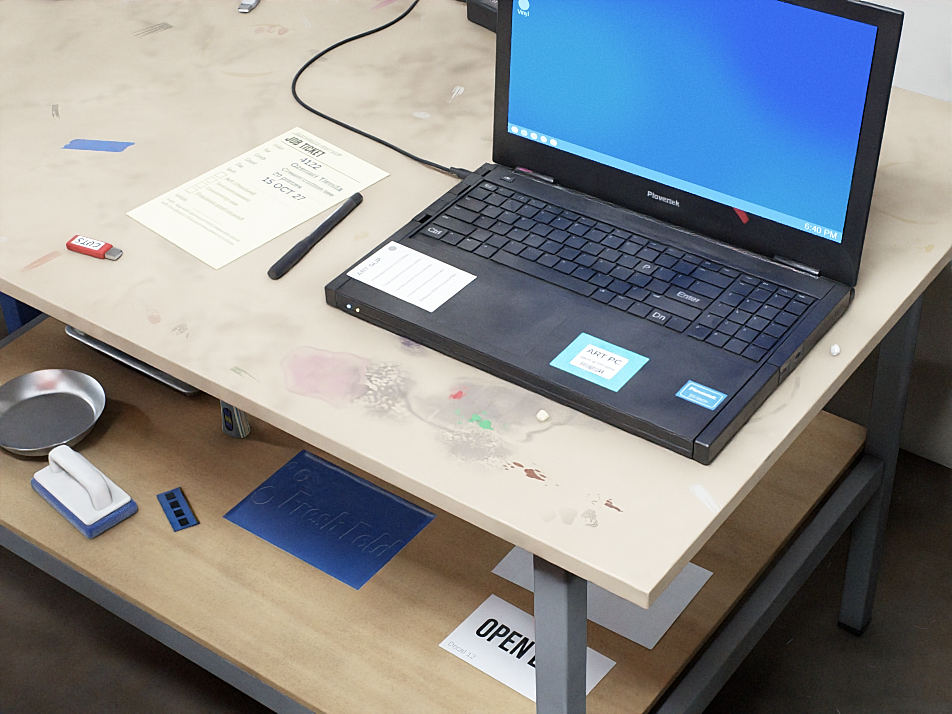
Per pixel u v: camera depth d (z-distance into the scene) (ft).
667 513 3.961
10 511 6.109
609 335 4.408
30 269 4.886
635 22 4.605
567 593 4.134
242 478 6.207
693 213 4.778
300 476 6.201
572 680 4.366
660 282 4.593
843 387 7.749
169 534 5.981
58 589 7.200
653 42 4.599
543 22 4.797
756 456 4.112
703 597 5.638
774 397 4.291
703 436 4.069
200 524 6.017
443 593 5.698
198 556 5.886
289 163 5.305
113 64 5.899
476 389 4.358
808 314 4.452
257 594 5.727
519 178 5.052
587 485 4.050
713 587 5.674
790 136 4.467
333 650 5.509
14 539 6.100
